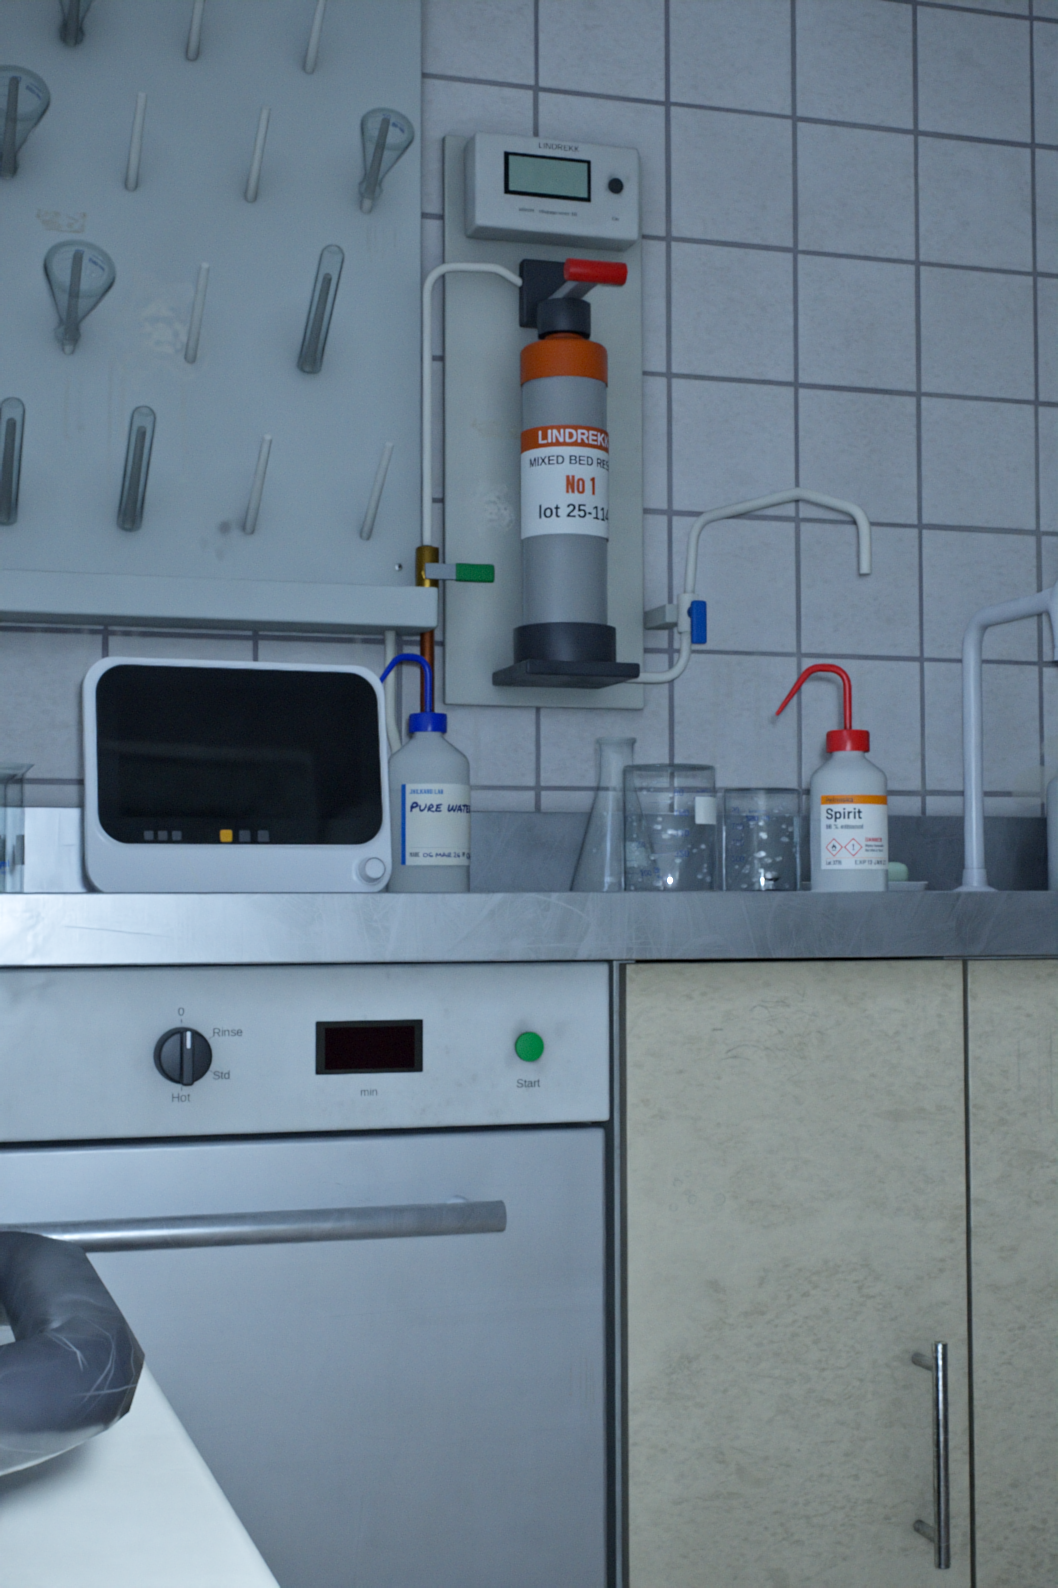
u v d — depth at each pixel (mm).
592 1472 1565
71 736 2094
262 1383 1497
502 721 2227
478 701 2207
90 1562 315
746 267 2336
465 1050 1553
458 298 2223
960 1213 1669
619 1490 1596
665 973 1606
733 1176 1614
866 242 2382
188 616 2050
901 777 2361
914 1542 1643
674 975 1608
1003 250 2433
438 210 2234
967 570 2398
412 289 2207
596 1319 1572
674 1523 1586
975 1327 1668
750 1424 1608
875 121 2393
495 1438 1545
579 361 2145
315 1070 1519
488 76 2258
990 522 2410
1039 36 2462
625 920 1563
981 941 1649
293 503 2158
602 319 2270
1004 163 2439
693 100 2327
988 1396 1668
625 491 2268
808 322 2355
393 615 2110
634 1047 1596
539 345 2151
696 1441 1595
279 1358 1501
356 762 1652
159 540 2116
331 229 2184
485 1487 1541
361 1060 1528
